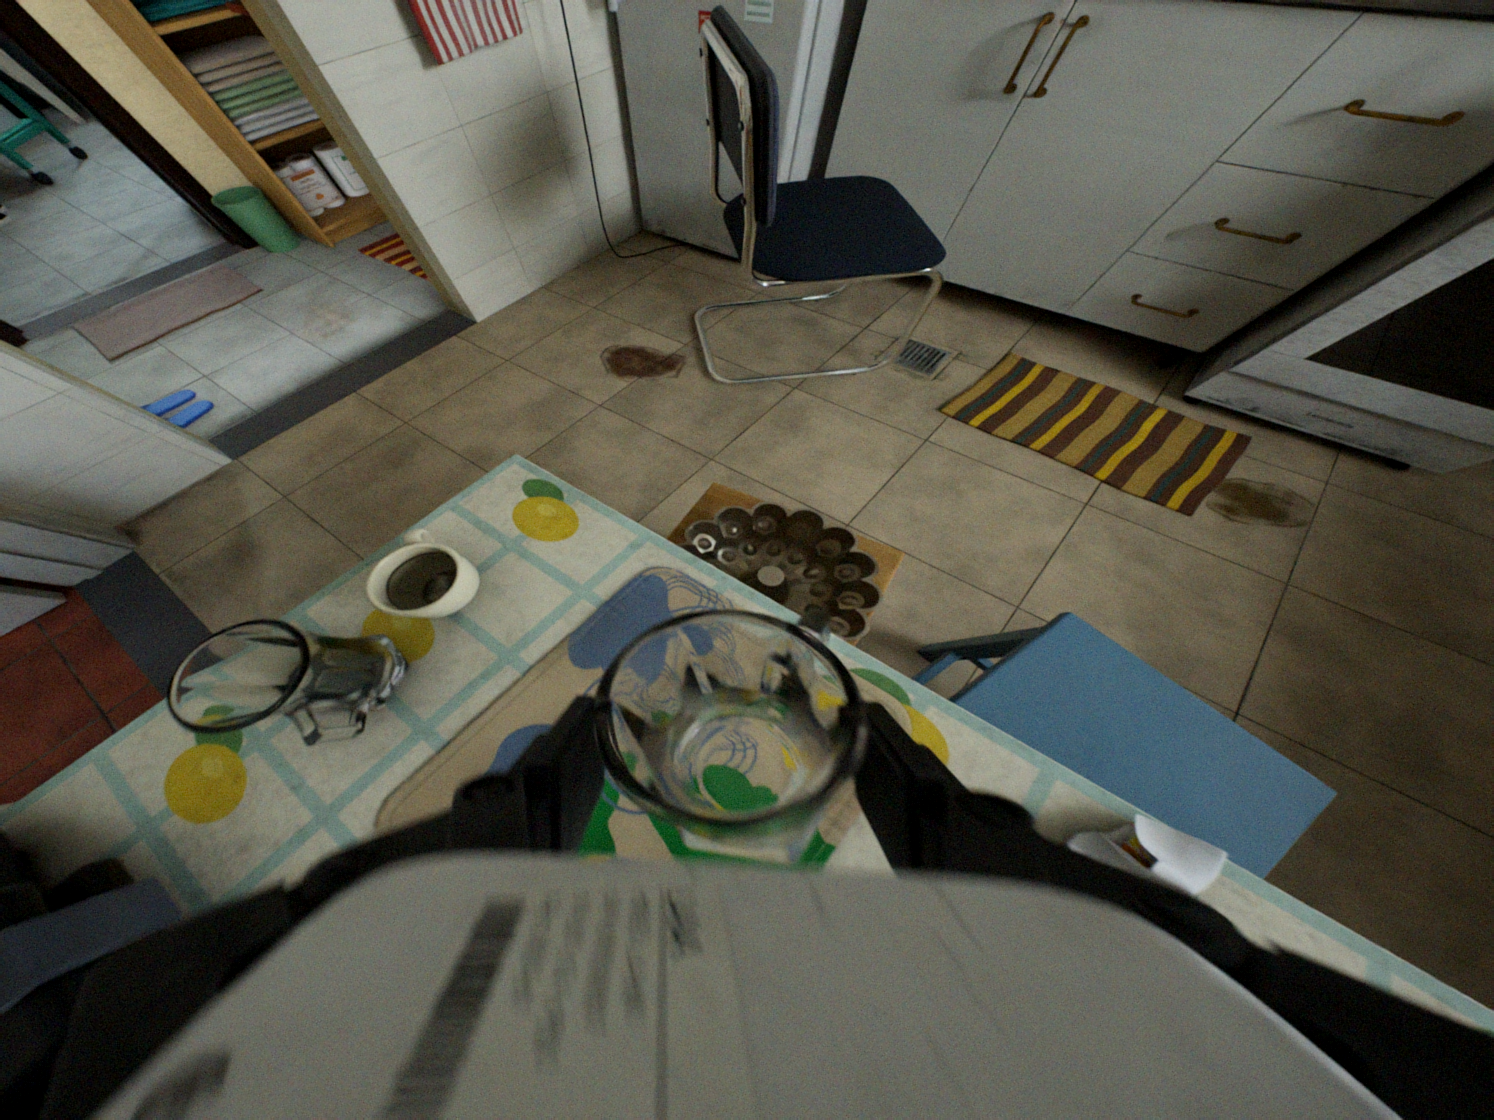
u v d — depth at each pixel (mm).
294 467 1378
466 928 52
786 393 1435
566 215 1665
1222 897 249
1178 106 961
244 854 281
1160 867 235
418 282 1852
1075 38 962
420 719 317
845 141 1351
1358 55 806
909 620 1049
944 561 1119
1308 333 1041
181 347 1708
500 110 1291
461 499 411
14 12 1335
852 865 264
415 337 1667
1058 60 978
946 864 69
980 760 288
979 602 1062
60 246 2153
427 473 1340
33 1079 186
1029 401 1362
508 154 1384
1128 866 253
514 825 79
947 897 56
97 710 1034
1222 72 897
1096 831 267
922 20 1062
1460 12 721
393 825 284
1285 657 969
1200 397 1282
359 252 1993
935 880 59
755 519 662
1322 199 957
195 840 286
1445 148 833
